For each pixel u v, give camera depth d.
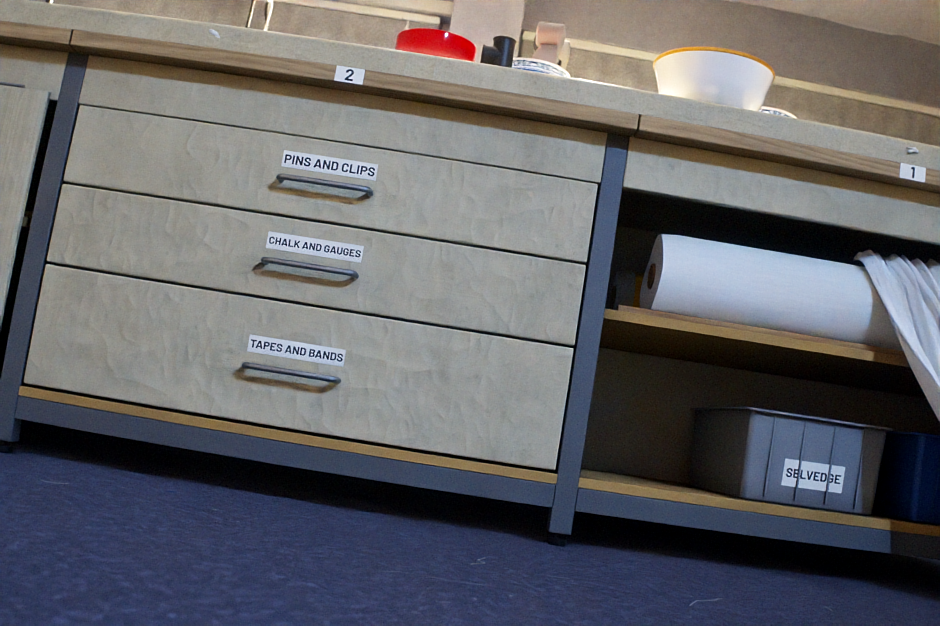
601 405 2.417
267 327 1.799
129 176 1.817
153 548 1.088
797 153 1.813
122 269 1.800
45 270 1.794
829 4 4.585
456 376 1.803
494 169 1.842
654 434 2.415
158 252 1.805
